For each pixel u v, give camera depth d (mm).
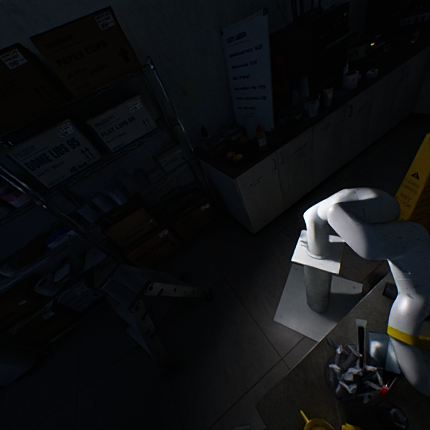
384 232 411
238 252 2097
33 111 1161
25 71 1075
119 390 1559
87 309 2277
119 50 1233
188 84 1905
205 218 2237
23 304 1724
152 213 2101
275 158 1696
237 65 1769
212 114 2168
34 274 2012
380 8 2246
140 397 1475
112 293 1314
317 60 1752
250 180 1668
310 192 2346
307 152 1876
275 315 1535
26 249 1672
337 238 1014
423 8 2231
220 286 1890
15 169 1566
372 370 397
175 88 1867
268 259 1914
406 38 2255
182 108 1982
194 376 1449
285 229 2094
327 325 1376
